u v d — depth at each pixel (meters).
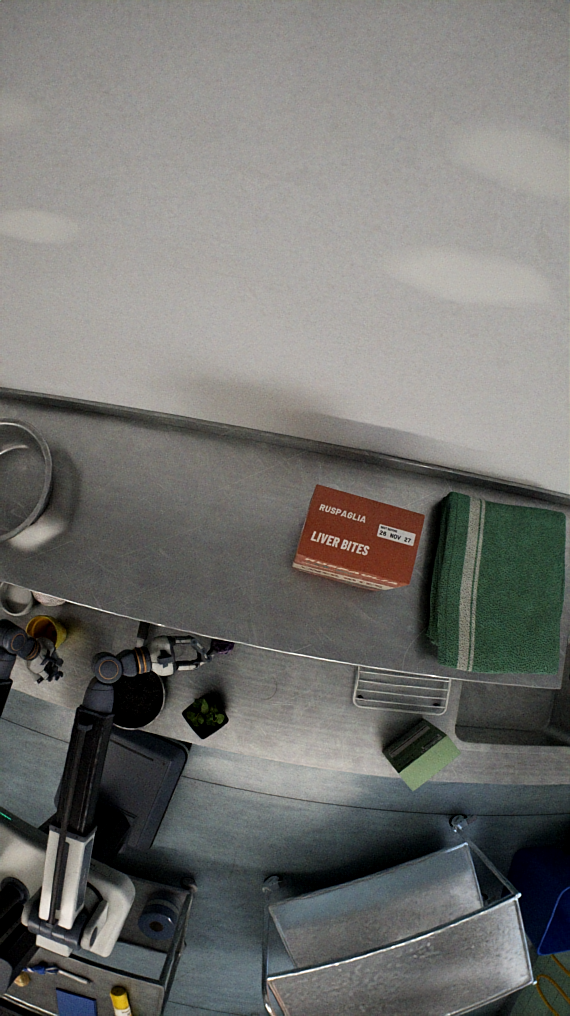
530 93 0.142
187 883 1.746
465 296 0.288
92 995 0.988
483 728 1.373
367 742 1.195
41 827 1.312
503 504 0.575
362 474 0.626
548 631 0.535
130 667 0.965
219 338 0.405
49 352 0.483
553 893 1.409
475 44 0.128
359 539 0.444
